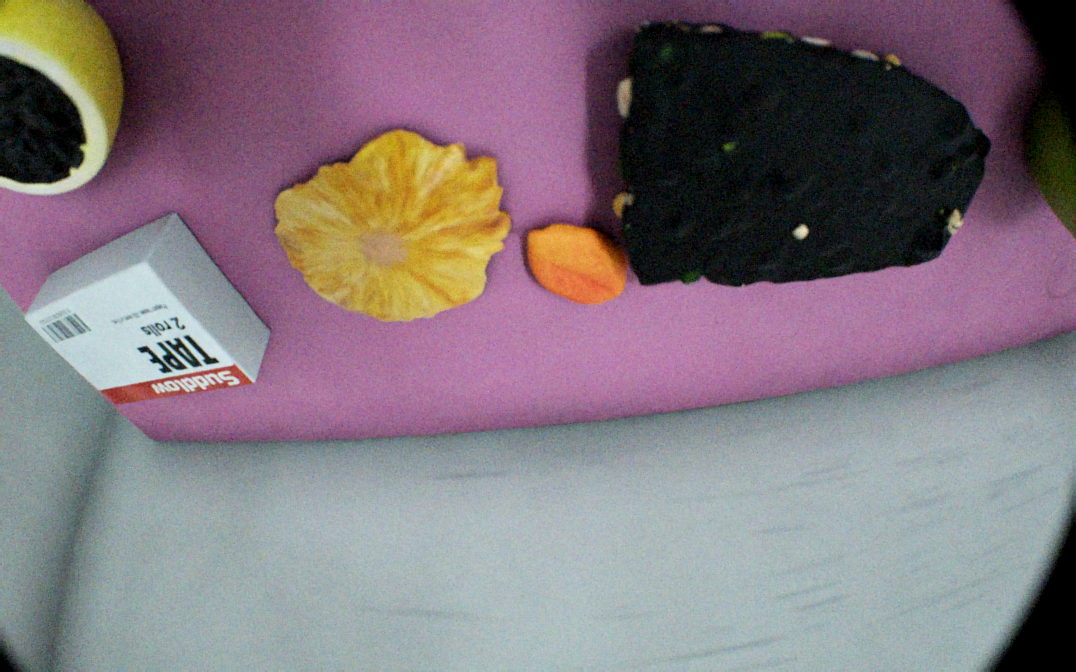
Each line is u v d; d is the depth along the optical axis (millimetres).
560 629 208
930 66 116
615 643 199
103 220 165
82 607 228
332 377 240
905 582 179
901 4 103
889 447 226
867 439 233
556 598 218
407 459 278
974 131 110
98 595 235
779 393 255
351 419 269
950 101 105
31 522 227
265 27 119
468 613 219
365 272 182
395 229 168
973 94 119
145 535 263
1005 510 179
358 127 146
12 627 178
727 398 256
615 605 211
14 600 189
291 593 234
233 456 295
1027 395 214
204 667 206
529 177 160
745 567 209
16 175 109
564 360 230
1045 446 189
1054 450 184
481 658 203
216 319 180
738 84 113
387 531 252
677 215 145
